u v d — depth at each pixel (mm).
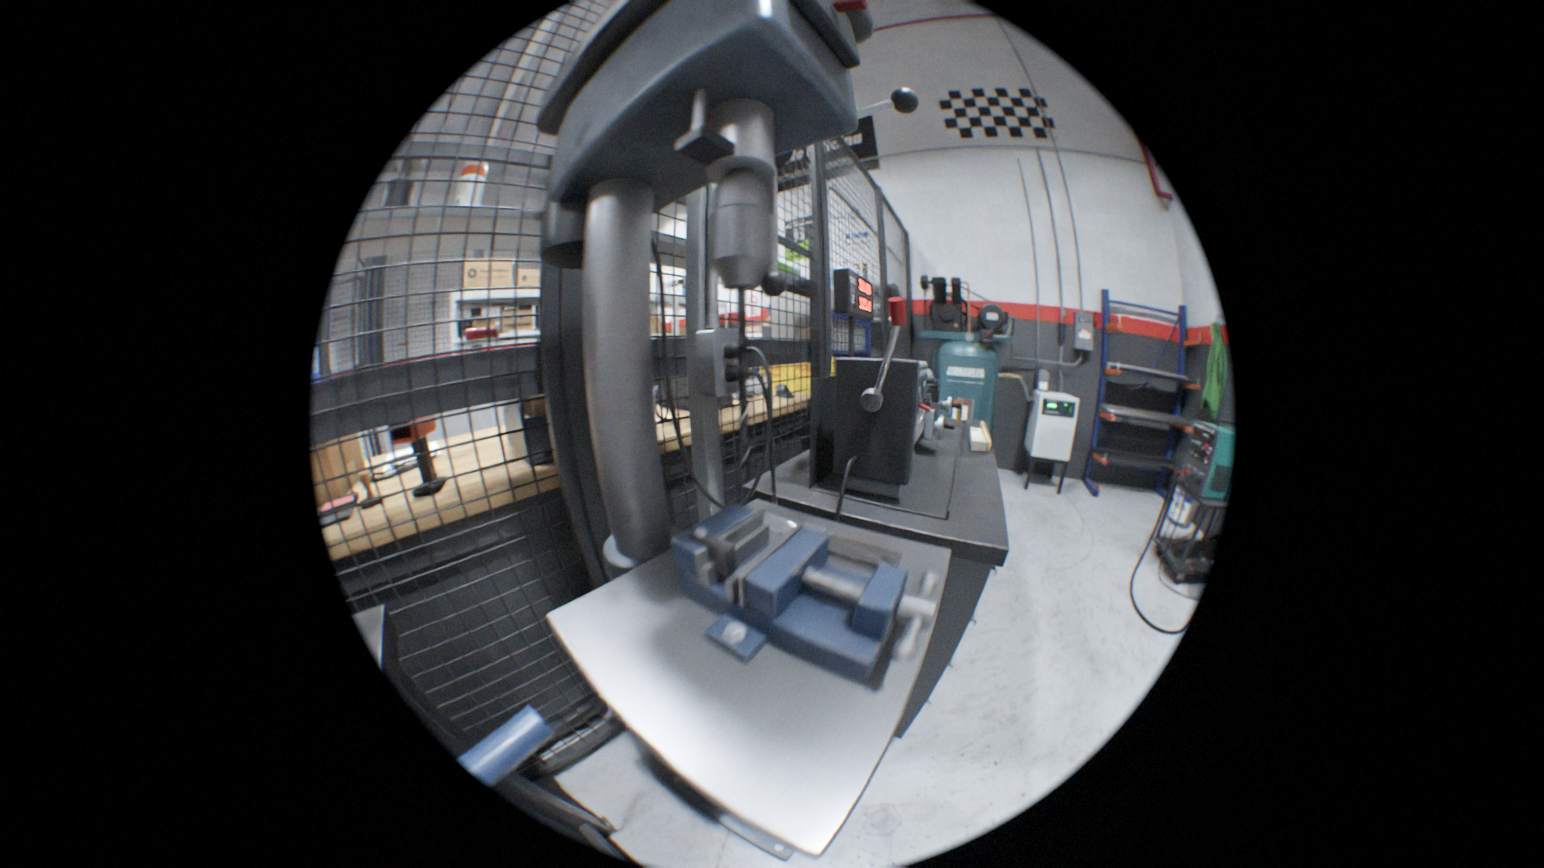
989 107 1770
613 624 196
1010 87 1504
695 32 91
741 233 168
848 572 230
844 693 146
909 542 306
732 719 129
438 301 3866
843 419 607
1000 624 981
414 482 408
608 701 129
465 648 365
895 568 188
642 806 377
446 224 324
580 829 201
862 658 148
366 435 204
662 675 157
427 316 3720
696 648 184
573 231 257
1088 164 1385
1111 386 1876
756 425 1171
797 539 231
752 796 81
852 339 625
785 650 182
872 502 599
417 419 346
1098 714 364
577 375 506
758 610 187
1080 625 788
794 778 92
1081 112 1134
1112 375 1852
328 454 213
